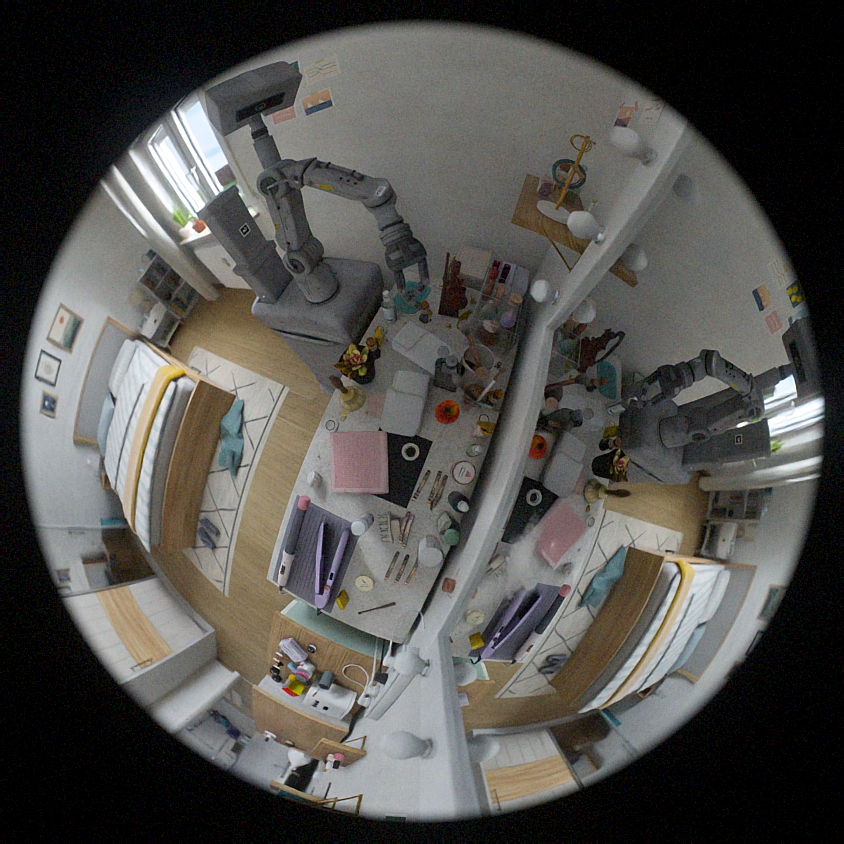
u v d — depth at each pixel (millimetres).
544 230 288
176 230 720
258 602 1099
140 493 709
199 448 1173
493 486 372
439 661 205
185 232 727
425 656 250
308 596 502
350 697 372
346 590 514
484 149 349
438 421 615
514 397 598
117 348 848
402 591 517
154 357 988
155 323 1198
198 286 1317
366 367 566
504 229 642
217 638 931
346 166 496
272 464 1331
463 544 518
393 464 586
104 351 656
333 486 564
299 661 434
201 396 1096
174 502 957
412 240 318
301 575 517
